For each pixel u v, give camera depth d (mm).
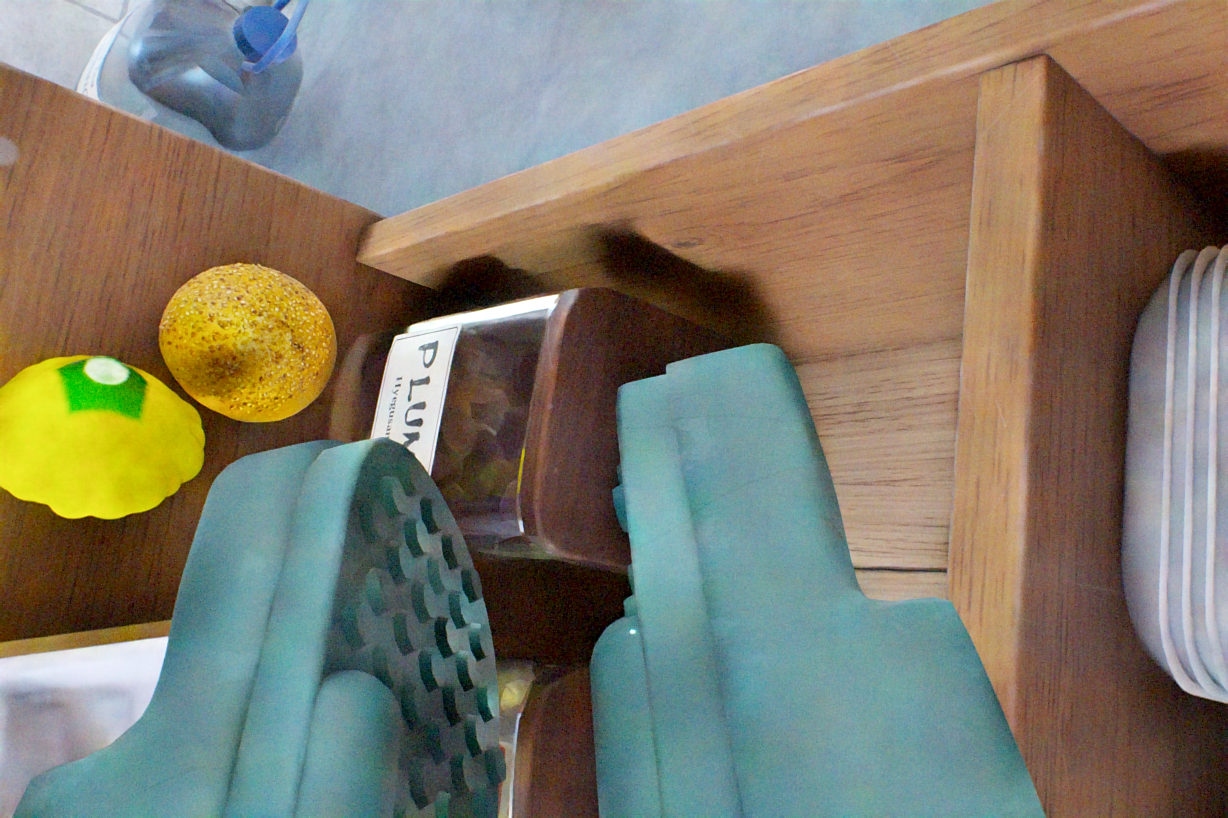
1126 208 322
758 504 56
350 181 1103
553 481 401
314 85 1235
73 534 439
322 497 65
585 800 398
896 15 648
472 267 524
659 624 52
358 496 66
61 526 436
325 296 524
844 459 569
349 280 534
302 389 480
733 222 434
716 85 746
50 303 440
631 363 433
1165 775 306
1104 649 287
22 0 1204
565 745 394
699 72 762
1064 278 290
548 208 442
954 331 532
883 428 557
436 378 458
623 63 829
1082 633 279
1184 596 268
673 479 59
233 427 487
